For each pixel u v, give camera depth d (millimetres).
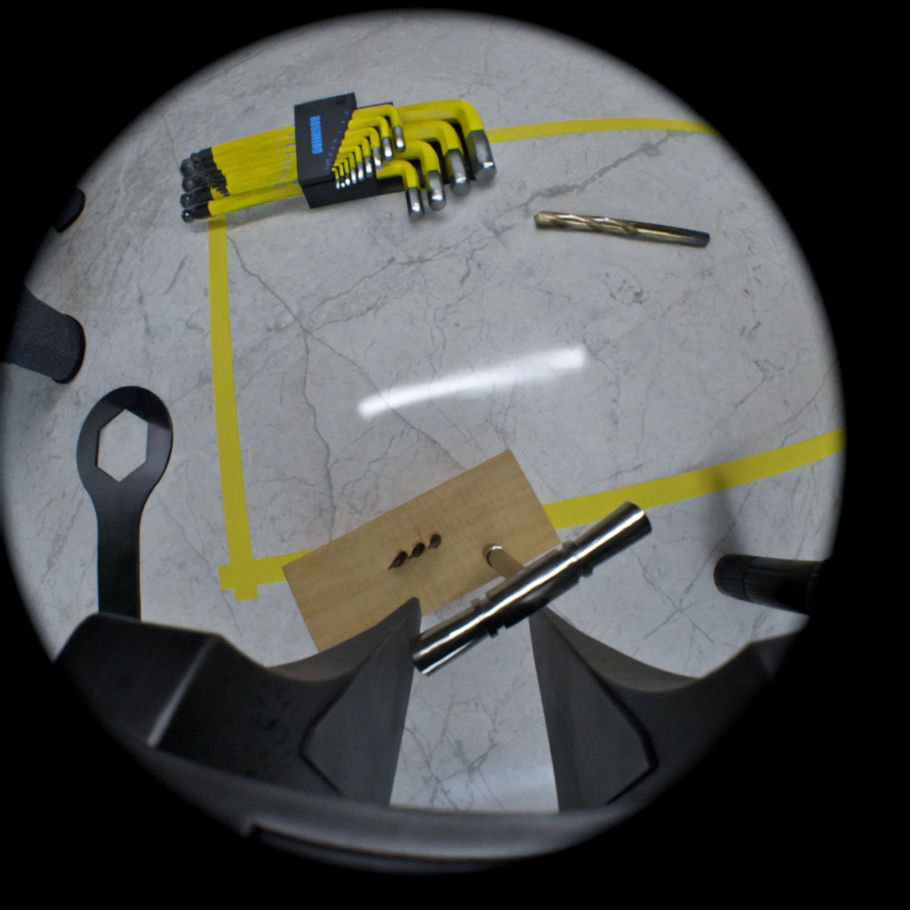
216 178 271
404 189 288
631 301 260
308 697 52
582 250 270
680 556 227
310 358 269
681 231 257
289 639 235
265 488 254
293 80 330
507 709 218
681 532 230
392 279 276
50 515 263
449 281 273
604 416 247
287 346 272
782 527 224
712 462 236
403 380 261
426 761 216
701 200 273
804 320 248
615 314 259
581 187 281
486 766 212
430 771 214
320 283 280
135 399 271
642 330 256
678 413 244
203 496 256
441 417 255
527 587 107
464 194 279
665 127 290
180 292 289
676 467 237
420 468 249
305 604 210
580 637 88
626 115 294
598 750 61
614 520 110
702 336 252
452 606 232
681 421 242
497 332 263
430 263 276
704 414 242
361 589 209
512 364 258
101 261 304
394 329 269
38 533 261
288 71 334
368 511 247
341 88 321
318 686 55
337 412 260
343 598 209
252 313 280
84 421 271
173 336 282
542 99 302
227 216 300
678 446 240
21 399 286
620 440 243
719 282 259
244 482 256
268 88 330
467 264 274
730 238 265
